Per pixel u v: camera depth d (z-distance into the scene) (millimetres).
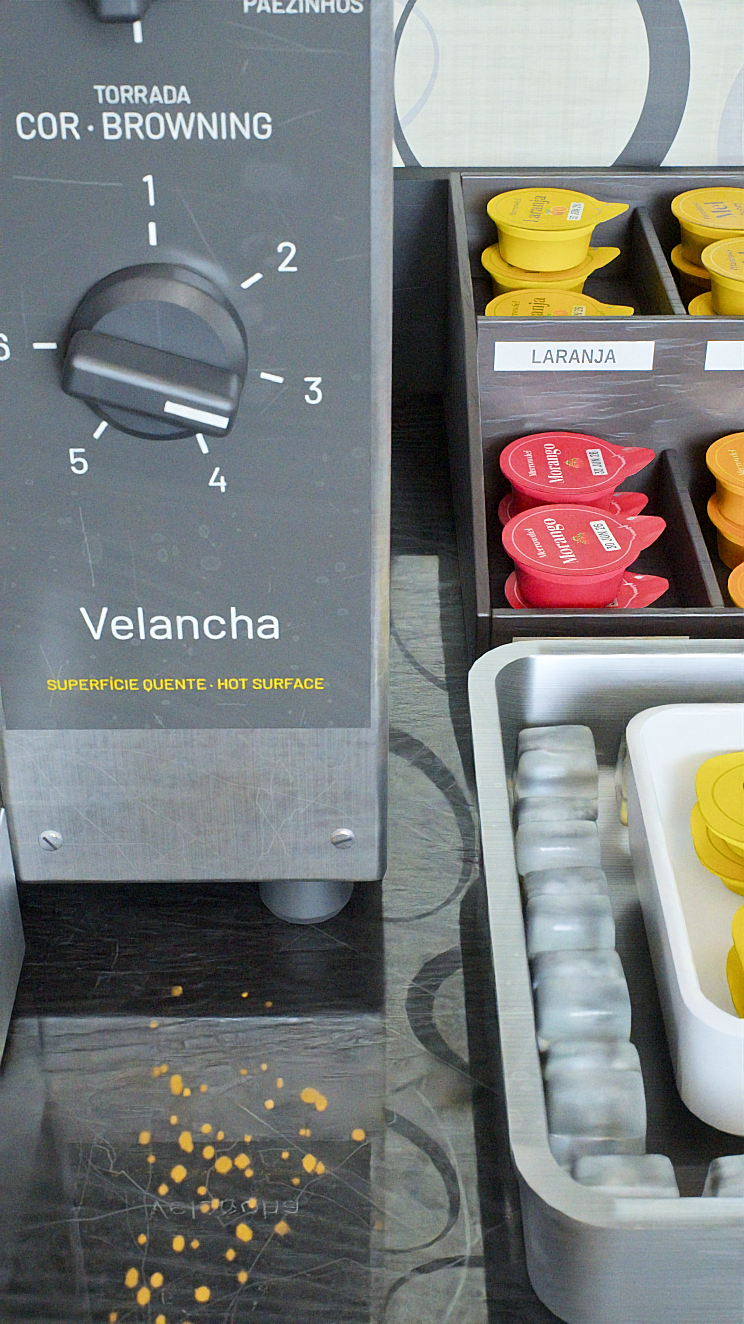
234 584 457
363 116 388
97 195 398
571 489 666
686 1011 434
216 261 407
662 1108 480
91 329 402
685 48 789
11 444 433
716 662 574
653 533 637
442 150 814
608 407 704
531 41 786
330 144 392
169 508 444
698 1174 461
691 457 718
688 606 662
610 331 686
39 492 441
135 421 416
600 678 577
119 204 399
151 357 400
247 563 454
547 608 617
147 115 388
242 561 453
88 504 443
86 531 448
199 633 466
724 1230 389
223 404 396
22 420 430
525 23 782
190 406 396
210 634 466
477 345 688
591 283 799
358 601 461
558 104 802
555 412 705
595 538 638
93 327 402
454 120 806
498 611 615
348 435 433
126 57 380
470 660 647
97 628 465
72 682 474
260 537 449
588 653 573
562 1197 395
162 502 443
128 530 448
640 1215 392
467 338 677
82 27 377
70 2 374
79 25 377
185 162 394
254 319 415
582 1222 391
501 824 502
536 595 633
